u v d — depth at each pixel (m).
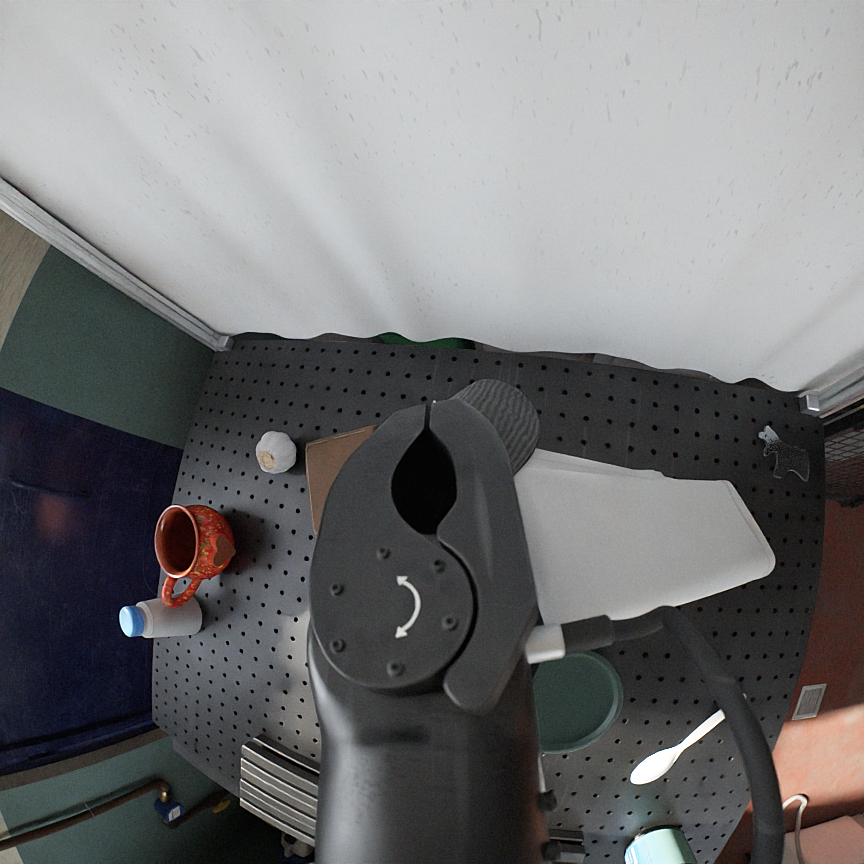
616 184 0.167
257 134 0.174
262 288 0.360
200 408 0.495
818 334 0.211
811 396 0.279
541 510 0.202
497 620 0.077
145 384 0.676
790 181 0.110
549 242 0.230
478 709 0.062
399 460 0.129
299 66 0.125
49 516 0.501
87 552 0.591
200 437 0.478
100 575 0.621
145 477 0.761
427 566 0.092
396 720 0.072
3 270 0.313
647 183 0.161
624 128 0.131
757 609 0.262
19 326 0.370
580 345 0.362
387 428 0.153
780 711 0.211
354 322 0.413
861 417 0.343
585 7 0.078
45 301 0.411
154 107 0.134
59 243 0.232
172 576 0.344
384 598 0.088
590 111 0.129
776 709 0.214
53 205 0.205
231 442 0.460
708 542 0.210
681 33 0.073
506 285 0.286
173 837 0.547
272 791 0.278
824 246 0.133
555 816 0.243
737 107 0.093
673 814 0.206
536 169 0.172
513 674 0.077
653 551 0.195
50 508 0.504
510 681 0.076
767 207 0.132
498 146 0.161
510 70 0.116
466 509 0.104
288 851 0.717
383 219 0.245
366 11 0.096
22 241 0.332
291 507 0.412
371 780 0.059
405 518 0.127
